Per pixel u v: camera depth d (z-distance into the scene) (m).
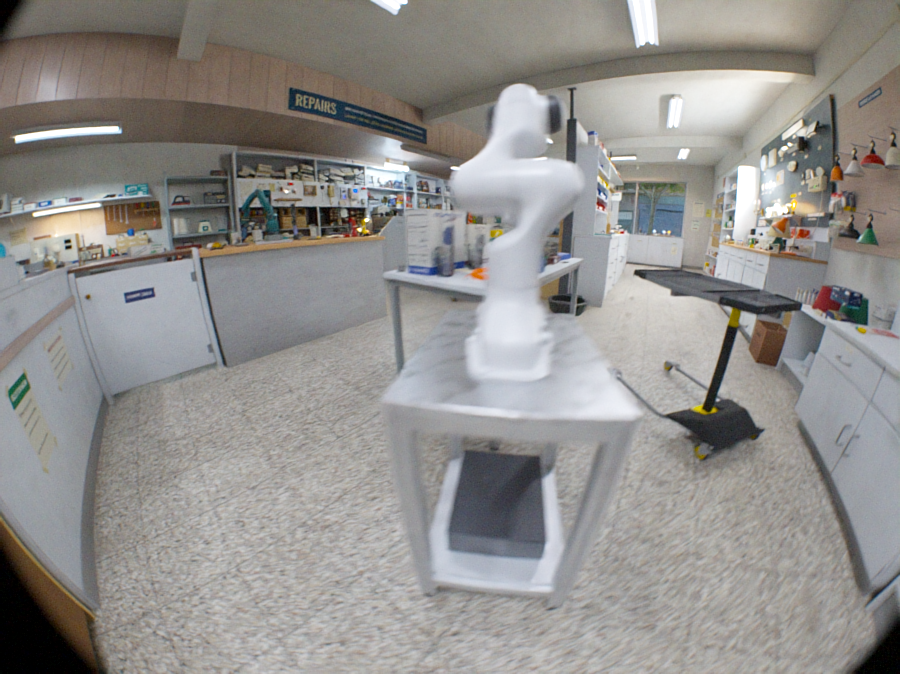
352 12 1.740
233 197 3.170
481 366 0.479
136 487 0.637
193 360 1.502
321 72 2.619
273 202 3.549
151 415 1.056
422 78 3.025
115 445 0.774
